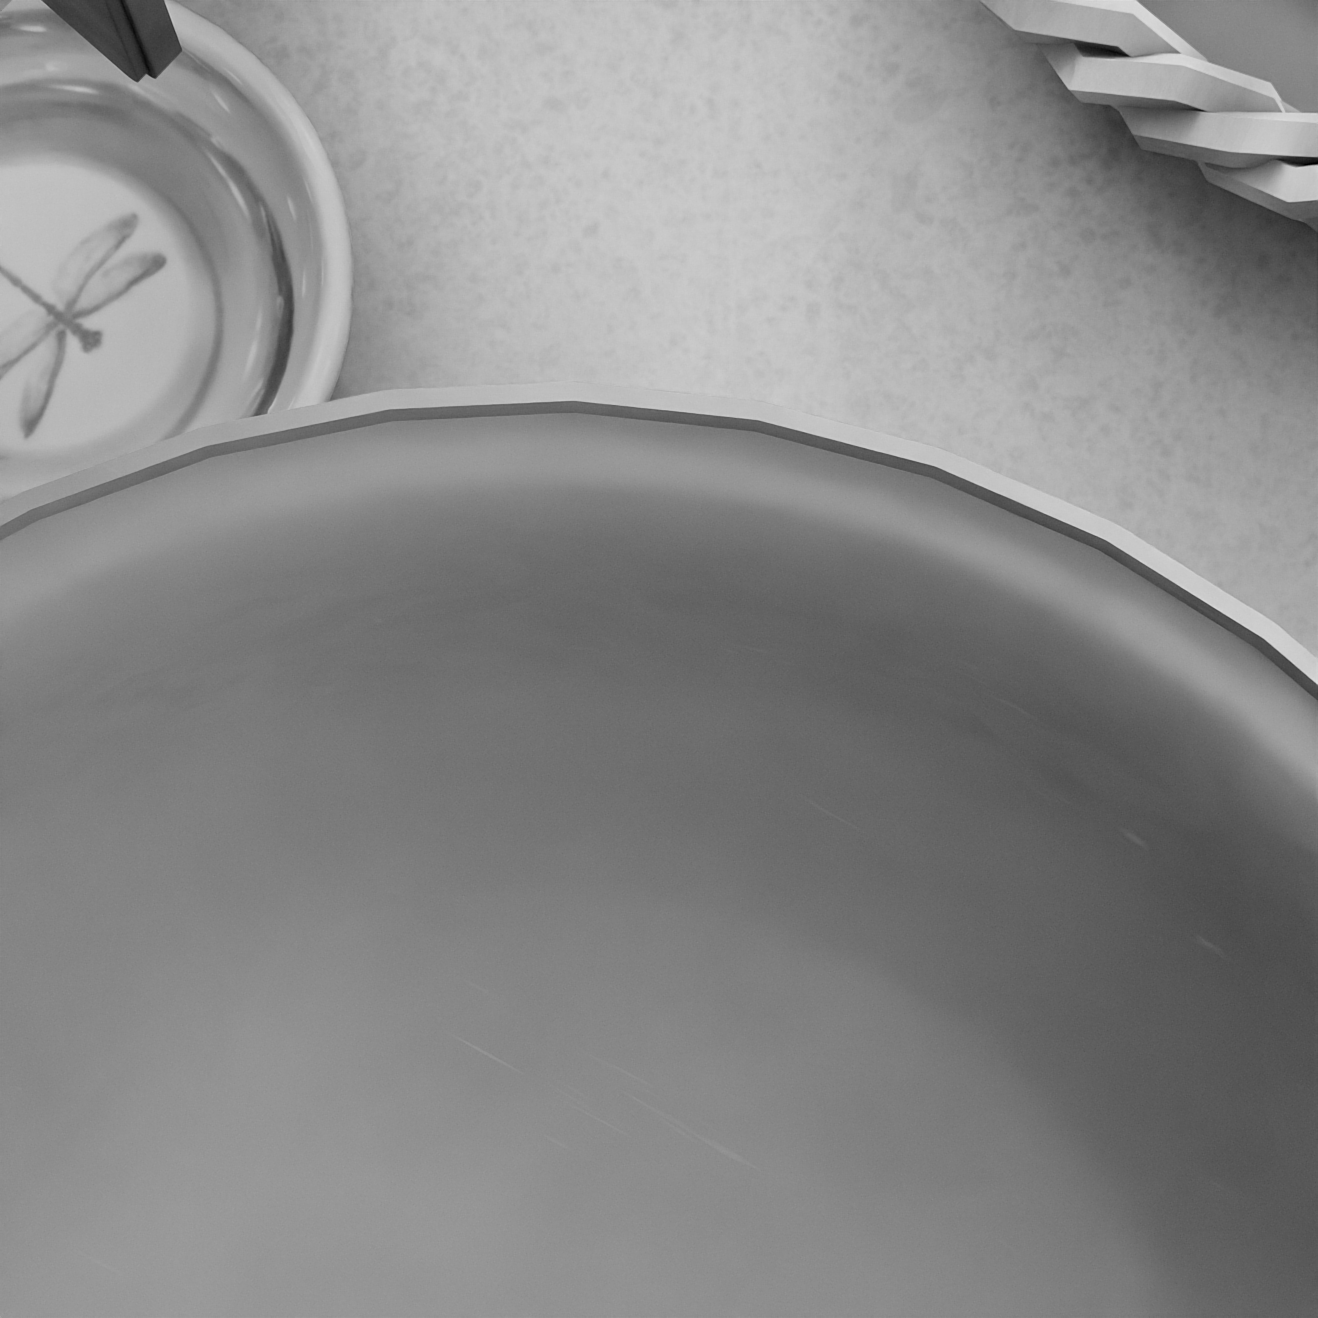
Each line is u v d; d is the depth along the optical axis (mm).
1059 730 529
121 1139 587
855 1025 592
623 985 592
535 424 501
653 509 507
